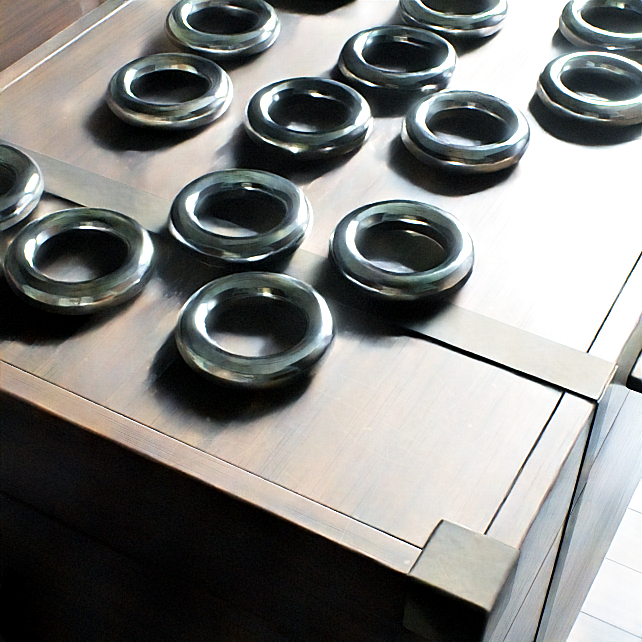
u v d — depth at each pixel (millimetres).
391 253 714
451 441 603
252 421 610
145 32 908
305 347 624
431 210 712
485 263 709
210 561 621
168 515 614
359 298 680
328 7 943
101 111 824
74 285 657
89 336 655
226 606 643
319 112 828
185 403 619
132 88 823
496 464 592
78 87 847
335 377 635
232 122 817
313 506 570
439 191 762
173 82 854
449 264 675
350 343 655
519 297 687
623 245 725
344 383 632
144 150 789
